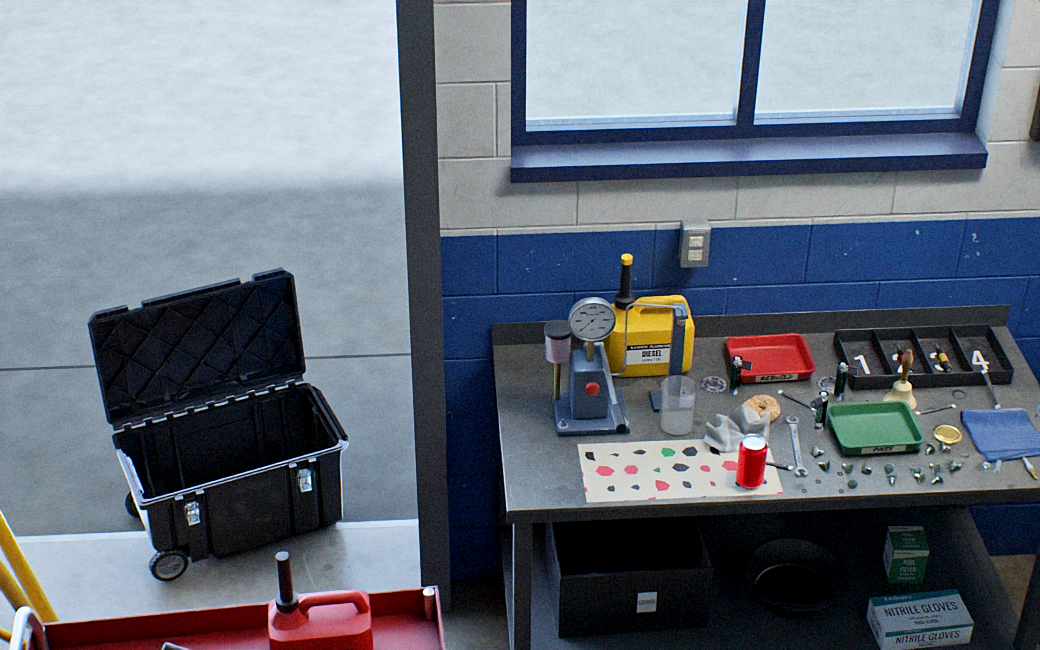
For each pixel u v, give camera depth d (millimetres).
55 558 4705
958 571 4317
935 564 4339
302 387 4874
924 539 4241
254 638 3481
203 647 3459
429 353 4006
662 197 3933
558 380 3889
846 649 4077
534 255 4005
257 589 4600
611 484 3686
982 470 3733
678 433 3845
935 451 3791
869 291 4141
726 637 4111
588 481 3694
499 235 3964
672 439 3826
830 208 3986
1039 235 4078
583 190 3906
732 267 4068
